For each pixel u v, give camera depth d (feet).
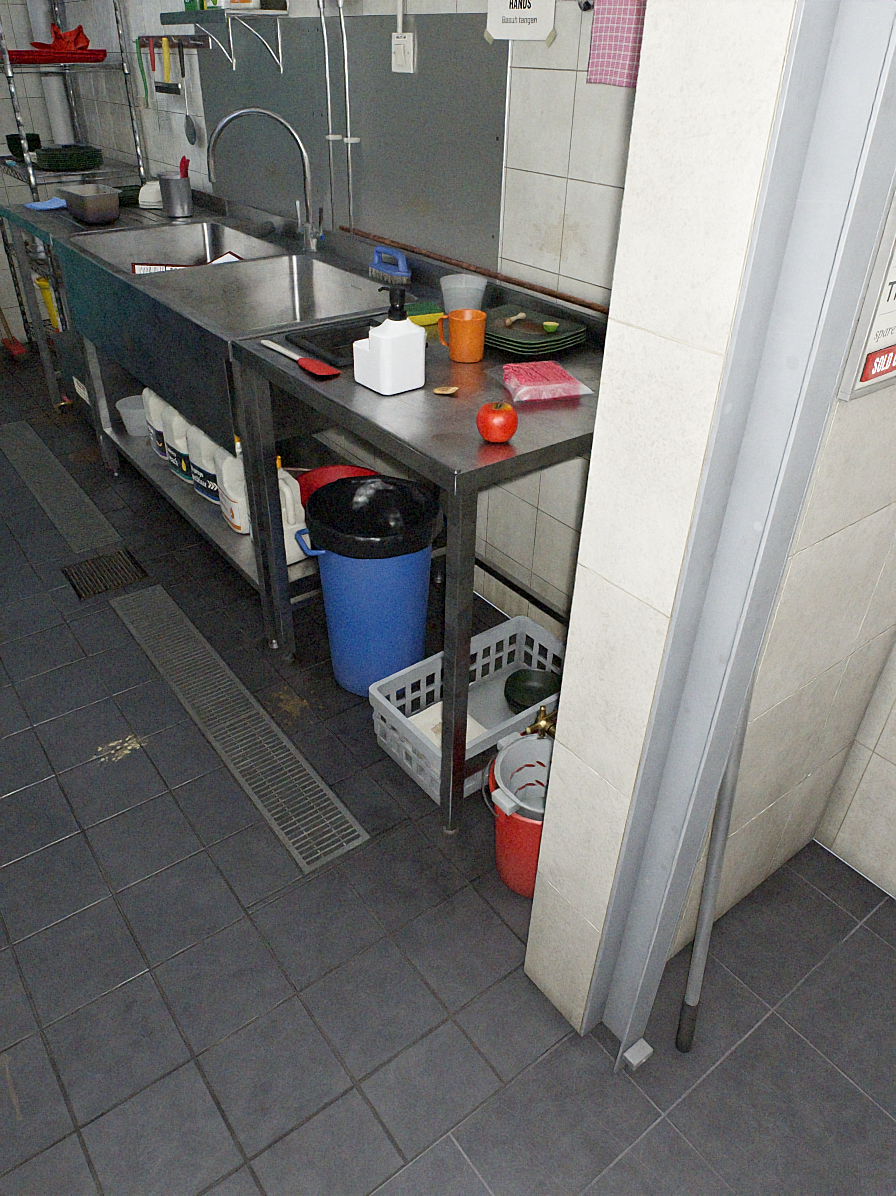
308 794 6.173
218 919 5.278
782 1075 4.510
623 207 2.611
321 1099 4.378
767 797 4.761
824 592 3.841
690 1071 4.527
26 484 10.315
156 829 5.868
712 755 3.159
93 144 13.338
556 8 5.324
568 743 3.838
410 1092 4.418
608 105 5.260
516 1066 4.542
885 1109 4.356
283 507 7.510
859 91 2.086
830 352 2.303
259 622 7.959
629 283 2.692
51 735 6.630
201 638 7.733
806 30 2.021
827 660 4.301
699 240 2.431
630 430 2.900
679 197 2.437
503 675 7.336
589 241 5.762
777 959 5.100
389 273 7.295
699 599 3.060
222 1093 4.391
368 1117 4.307
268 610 7.361
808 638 3.987
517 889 5.448
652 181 2.493
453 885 5.528
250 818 5.970
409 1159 4.143
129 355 8.045
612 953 4.313
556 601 7.414
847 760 5.434
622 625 3.270
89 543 9.140
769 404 2.604
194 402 6.967
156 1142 4.179
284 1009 4.792
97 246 9.150
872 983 4.966
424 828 5.925
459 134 6.445
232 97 9.142
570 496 6.804
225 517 8.202
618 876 3.861
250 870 5.597
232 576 8.621
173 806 6.048
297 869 5.612
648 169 2.490
